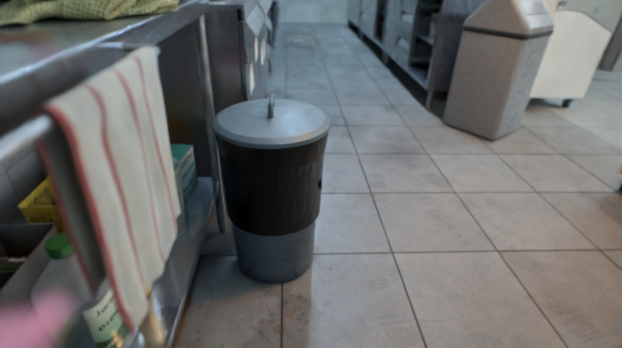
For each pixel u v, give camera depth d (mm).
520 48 1929
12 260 846
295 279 1210
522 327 1072
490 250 1361
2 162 216
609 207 1635
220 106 1245
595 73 3795
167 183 481
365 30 4638
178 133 1287
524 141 2234
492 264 1297
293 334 1031
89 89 309
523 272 1267
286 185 979
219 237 1381
